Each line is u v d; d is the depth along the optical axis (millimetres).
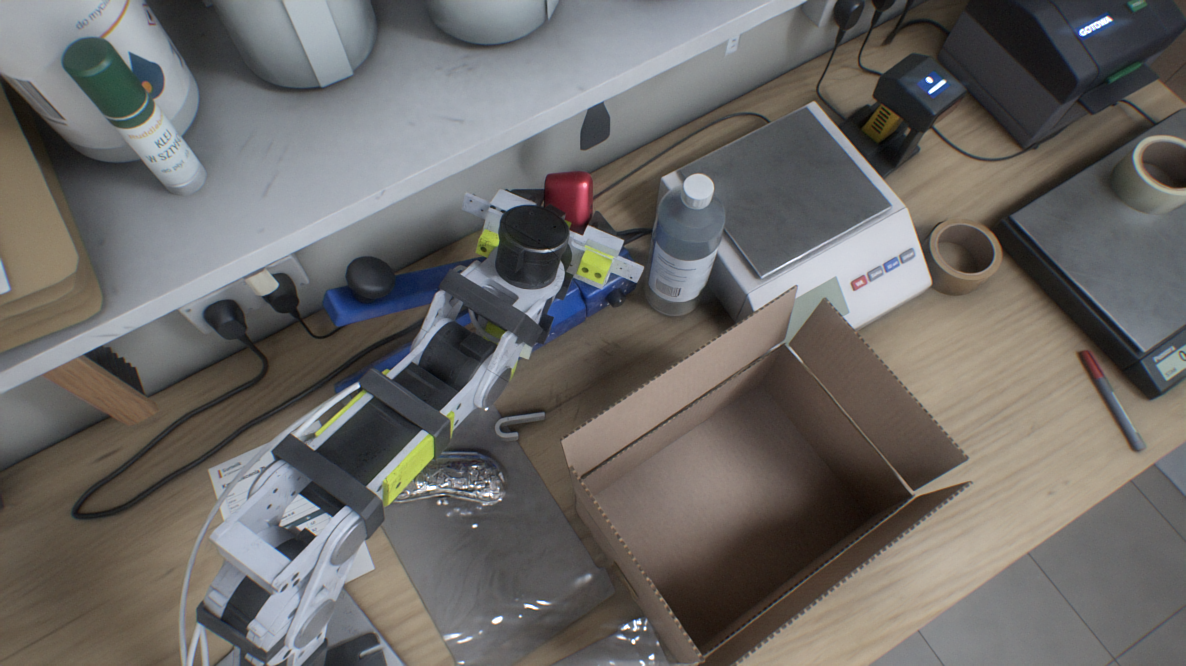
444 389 663
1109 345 1054
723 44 1107
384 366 986
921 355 1073
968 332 1086
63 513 991
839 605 947
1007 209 1163
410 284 827
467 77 517
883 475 889
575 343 1080
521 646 929
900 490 873
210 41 529
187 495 999
